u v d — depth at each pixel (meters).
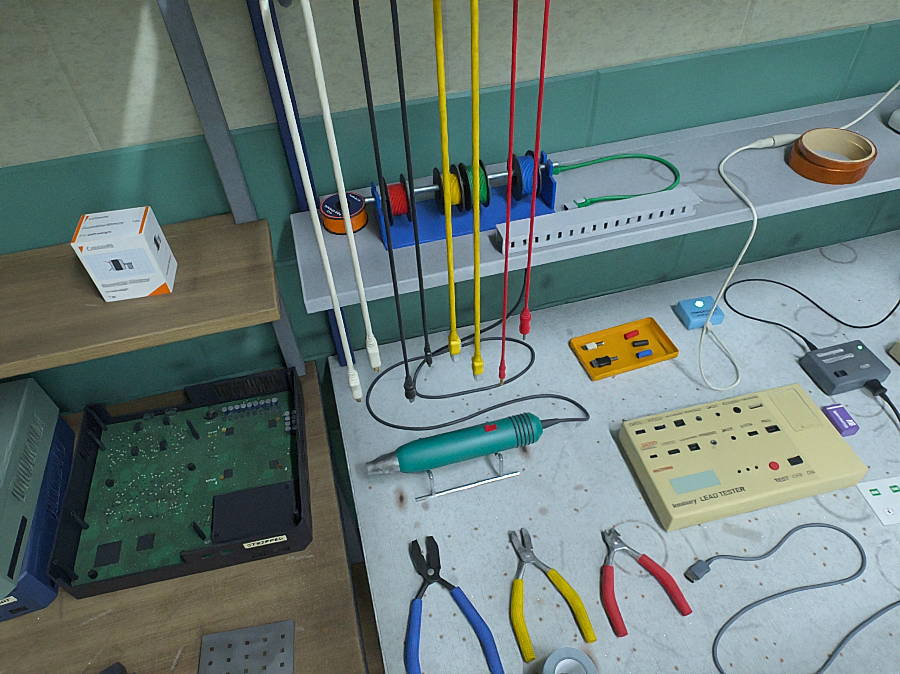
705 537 0.775
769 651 0.683
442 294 0.989
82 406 0.958
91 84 0.645
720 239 1.068
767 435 0.823
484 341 1.020
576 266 1.023
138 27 0.620
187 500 0.829
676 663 0.679
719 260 1.106
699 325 1.007
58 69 0.629
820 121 0.868
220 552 0.744
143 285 0.665
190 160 0.729
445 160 0.465
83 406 0.959
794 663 0.674
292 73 0.690
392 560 0.773
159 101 0.674
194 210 0.775
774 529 0.778
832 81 0.891
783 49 0.833
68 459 0.880
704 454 0.808
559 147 0.850
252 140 0.731
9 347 0.633
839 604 0.714
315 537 0.798
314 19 0.657
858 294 1.056
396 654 0.698
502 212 0.747
